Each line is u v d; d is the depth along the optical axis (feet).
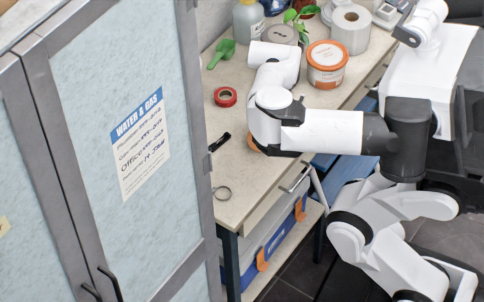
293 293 9.294
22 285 4.467
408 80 5.806
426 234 9.746
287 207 8.088
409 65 5.914
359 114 5.573
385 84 5.926
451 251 9.586
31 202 4.201
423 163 5.624
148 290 5.847
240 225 6.627
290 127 5.561
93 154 4.487
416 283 7.958
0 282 4.279
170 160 5.259
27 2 3.780
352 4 7.715
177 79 4.881
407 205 6.865
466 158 6.104
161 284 5.957
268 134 5.717
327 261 9.548
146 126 4.822
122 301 5.203
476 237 9.698
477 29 6.018
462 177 6.453
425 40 5.666
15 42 3.651
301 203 8.281
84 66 4.068
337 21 7.570
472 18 6.207
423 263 8.092
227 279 7.434
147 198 5.227
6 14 3.732
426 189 6.750
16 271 4.359
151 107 4.774
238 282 7.502
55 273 4.699
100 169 4.613
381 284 8.151
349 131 5.513
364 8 7.675
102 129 4.452
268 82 5.970
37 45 3.663
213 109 7.355
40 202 4.244
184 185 5.584
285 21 7.544
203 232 6.150
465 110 5.762
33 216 4.270
